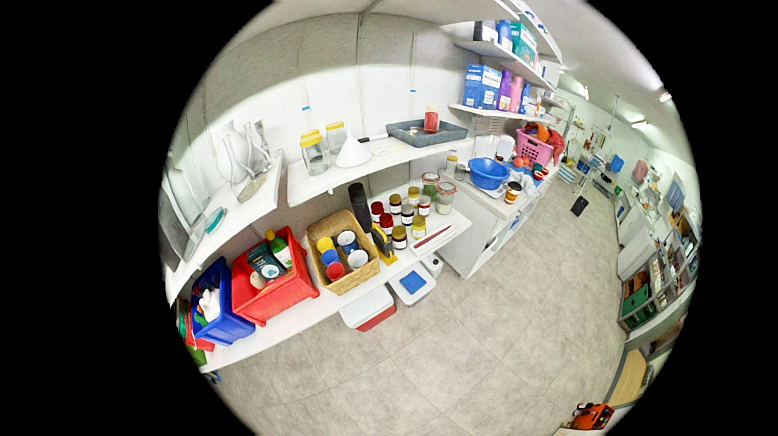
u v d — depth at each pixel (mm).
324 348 940
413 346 1069
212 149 163
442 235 841
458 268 1426
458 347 1076
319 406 552
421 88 620
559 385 697
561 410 477
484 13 218
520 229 2004
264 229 505
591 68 801
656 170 1033
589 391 493
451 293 1403
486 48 462
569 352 913
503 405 690
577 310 1209
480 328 1185
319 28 184
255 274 479
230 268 399
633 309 754
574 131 3751
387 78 500
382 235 608
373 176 783
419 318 1233
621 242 1830
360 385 791
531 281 1492
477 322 1222
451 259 1453
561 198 2690
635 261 1099
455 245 1305
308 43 210
